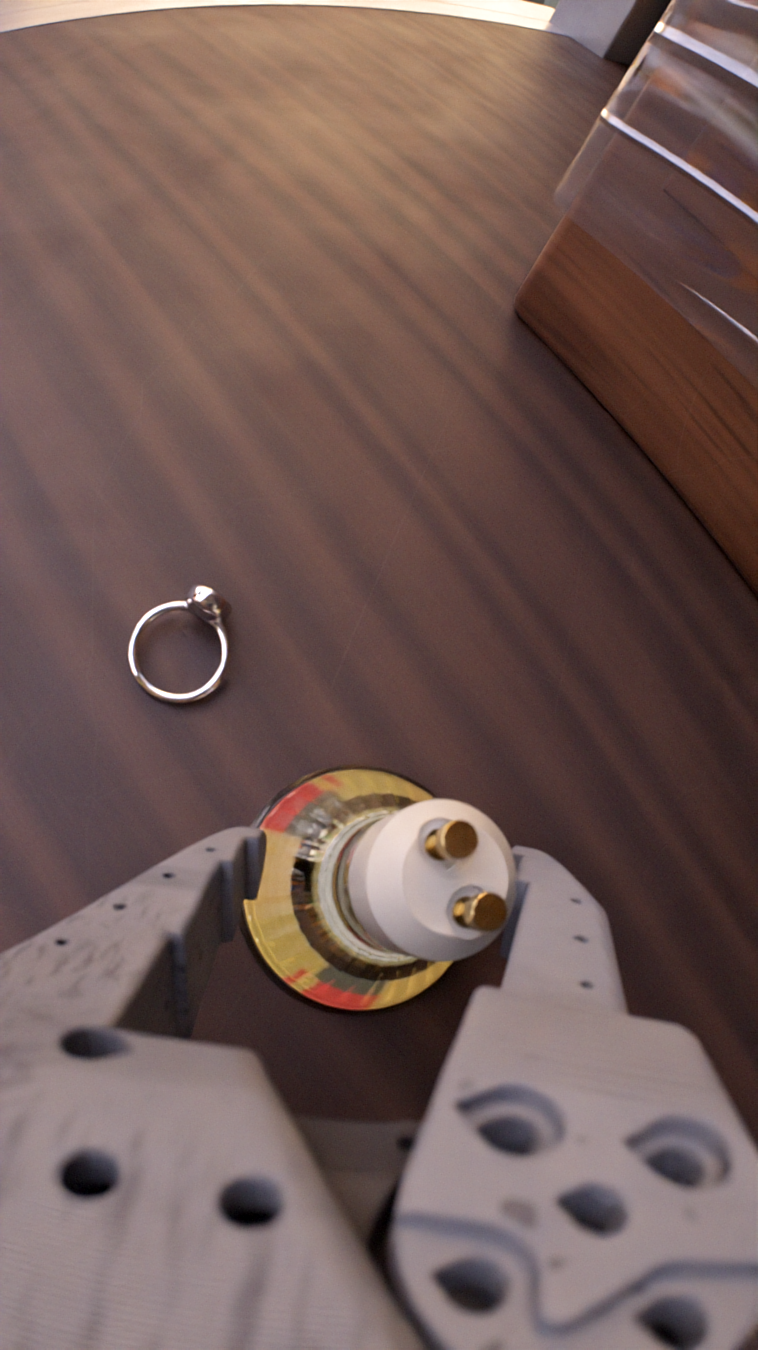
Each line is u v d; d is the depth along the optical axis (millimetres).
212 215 181
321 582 148
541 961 69
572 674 160
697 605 183
